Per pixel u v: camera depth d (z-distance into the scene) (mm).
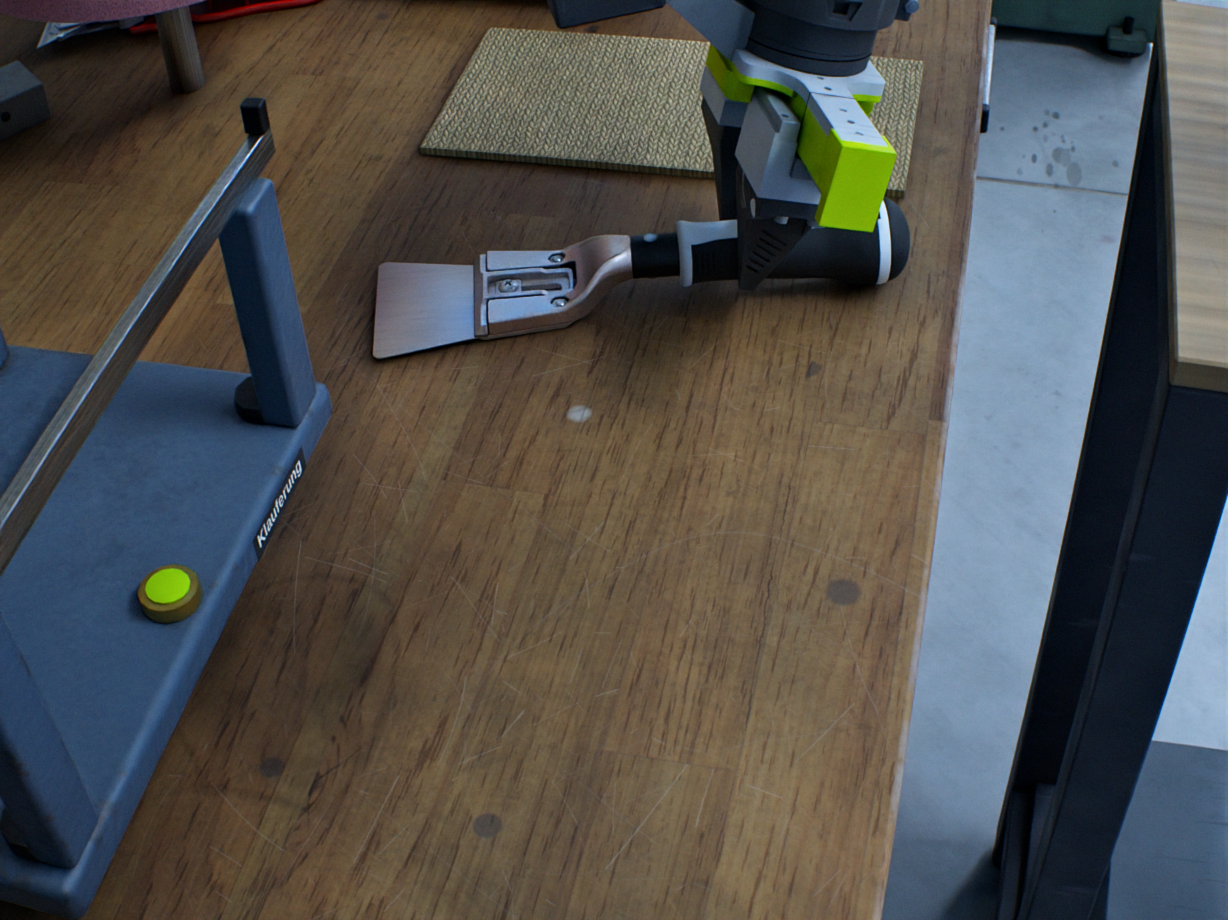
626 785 524
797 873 496
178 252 507
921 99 815
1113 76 2437
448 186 777
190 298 724
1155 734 1546
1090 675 835
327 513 620
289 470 600
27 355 653
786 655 560
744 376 666
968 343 1987
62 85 876
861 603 575
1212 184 754
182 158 810
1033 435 1863
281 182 788
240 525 575
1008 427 1875
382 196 774
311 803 523
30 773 438
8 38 925
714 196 760
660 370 671
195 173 799
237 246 554
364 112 831
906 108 801
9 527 425
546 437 645
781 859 500
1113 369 1033
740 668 557
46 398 632
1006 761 1536
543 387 667
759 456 632
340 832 514
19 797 444
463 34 886
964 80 828
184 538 572
